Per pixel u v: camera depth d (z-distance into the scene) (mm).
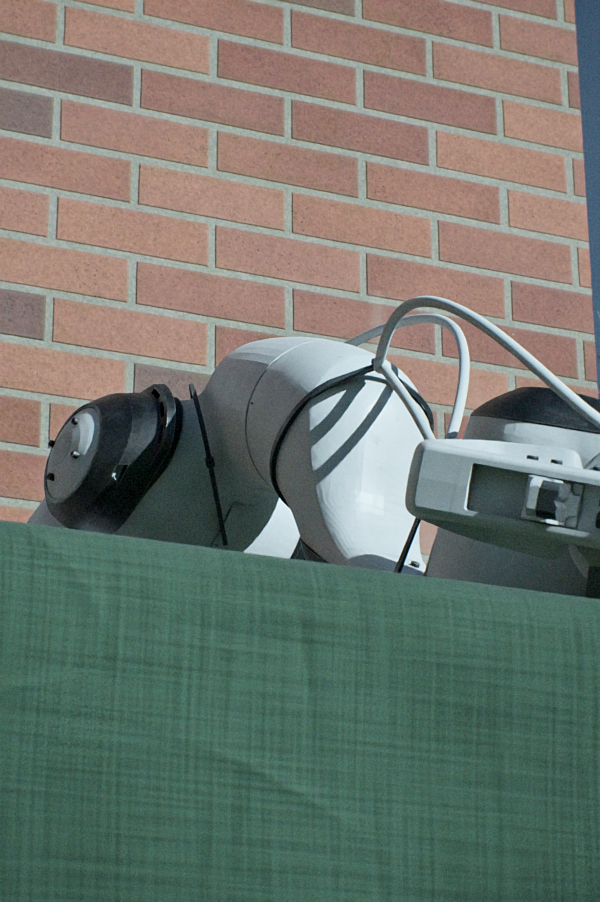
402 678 768
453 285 3268
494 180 3363
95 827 713
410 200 3293
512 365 3256
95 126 3138
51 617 728
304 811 741
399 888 744
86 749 721
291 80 3290
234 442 1538
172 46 3234
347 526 1428
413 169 3315
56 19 3177
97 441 1572
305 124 3271
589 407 1223
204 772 733
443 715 770
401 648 771
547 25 3508
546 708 785
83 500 1570
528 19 3498
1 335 2971
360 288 3206
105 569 741
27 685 720
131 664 734
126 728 728
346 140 3288
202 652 744
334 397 1460
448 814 760
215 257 3135
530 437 1268
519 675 785
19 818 705
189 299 3096
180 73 3222
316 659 759
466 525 1168
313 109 3286
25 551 733
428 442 1135
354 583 776
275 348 1537
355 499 1439
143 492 1567
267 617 756
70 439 1587
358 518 1433
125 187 3121
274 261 3169
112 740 725
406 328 3211
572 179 3418
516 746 777
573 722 788
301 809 741
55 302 3017
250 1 3313
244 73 3263
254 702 747
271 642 754
